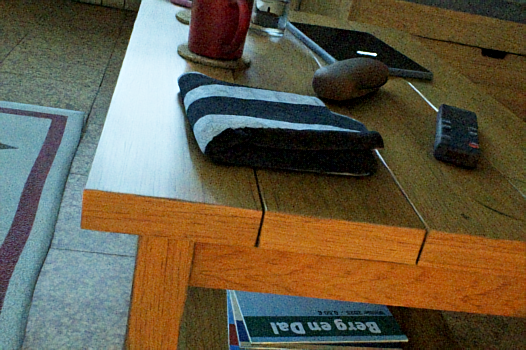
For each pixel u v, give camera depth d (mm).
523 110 2399
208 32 821
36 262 1065
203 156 567
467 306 643
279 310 817
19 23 2353
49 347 903
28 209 1208
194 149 577
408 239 525
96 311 992
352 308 853
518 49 2283
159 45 870
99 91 1874
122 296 1038
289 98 669
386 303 629
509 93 2361
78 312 982
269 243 511
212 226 498
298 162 567
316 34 1090
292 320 804
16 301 968
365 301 625
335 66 795
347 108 787
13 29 2268
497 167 696
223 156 551
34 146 1453
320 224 509
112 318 985
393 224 520
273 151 571
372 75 814
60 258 1098
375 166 586
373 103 824
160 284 571
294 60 944
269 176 556
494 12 2252
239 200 504
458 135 705
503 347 710
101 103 1791
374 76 819
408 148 694
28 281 1017
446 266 542
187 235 499
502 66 2308
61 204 1260
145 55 814
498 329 1169
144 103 657
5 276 1016
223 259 584
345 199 545
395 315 880
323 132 567
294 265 596
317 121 619
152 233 495
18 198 1237
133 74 735
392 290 622
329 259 597
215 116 570
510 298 644
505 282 634
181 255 560
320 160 573
